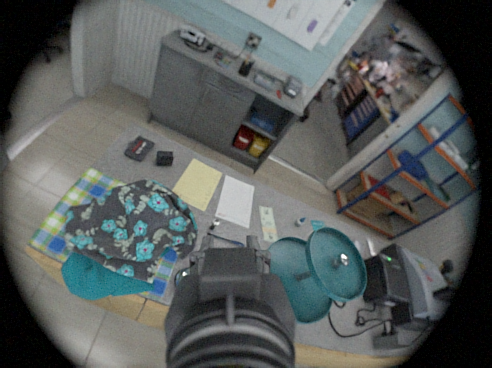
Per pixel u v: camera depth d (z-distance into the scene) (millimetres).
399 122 2085
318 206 2601
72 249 512
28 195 1324
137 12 1770
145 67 2171
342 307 770
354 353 685
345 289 490
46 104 1797
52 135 1660
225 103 1879
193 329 95
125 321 1193
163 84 1852
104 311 1174
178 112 2039
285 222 910
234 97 1821
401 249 966
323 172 3109
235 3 1601
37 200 1339
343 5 1463
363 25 1524
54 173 1500
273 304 113
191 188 807
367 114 3714
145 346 1159
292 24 1640
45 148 1570
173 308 110
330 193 2874
